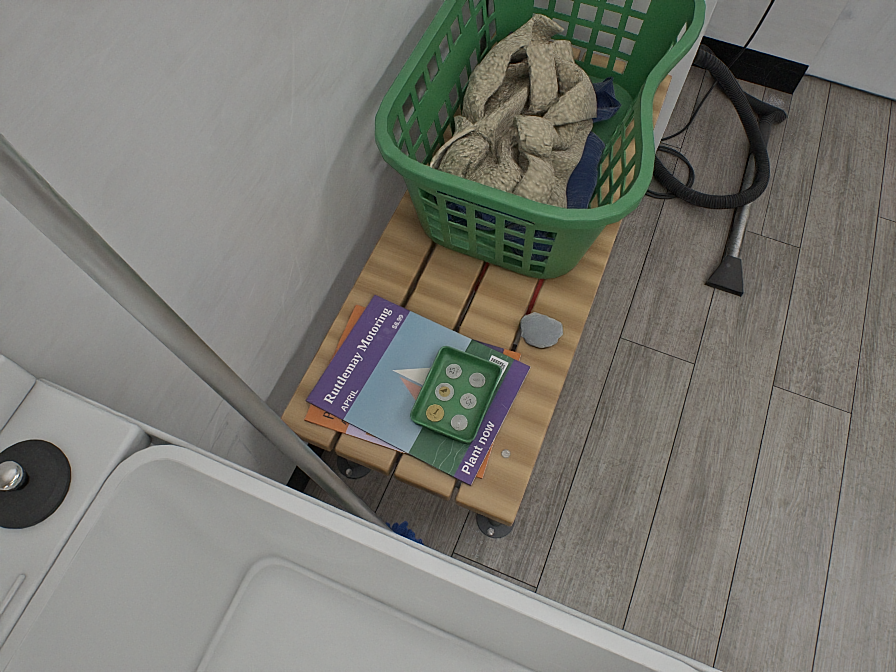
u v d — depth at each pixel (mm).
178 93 595
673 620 1256
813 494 1364
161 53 556
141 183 591
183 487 558
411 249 1102
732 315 1555
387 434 950
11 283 492
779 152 1783
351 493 846
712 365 1497
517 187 999
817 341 1524
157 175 608
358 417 961
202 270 736
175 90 590
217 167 694
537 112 1117
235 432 970
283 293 960
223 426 925
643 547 1318
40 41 443
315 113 858
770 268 1614
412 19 1054
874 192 1721
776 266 1617
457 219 1111
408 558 470
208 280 756
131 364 672
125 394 680
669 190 1698
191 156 646
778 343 1522
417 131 1277
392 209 1301
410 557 470
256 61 692
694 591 1280
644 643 455
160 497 549
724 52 1860
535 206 832
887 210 1695
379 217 1244
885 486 1370
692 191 1662
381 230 1282
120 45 511
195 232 698
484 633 626
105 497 489
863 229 1667
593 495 1365
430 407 962
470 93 1105
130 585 550
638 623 1254
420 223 1126
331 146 939
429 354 1006
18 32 425
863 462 1394
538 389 989
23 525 472
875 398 1460
